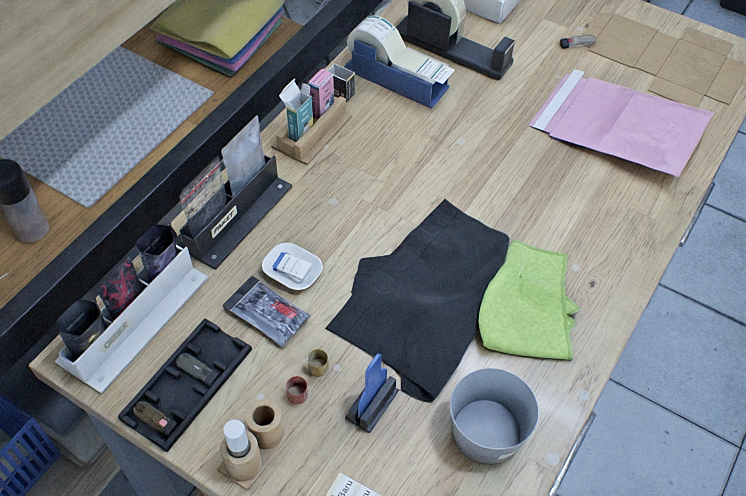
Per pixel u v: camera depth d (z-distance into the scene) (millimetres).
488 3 1263
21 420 1439
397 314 949
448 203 1061
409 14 1209
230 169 994
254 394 904
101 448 1484
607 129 1111
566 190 1083
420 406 898
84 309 875
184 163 1107
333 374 920
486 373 865
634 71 1221
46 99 879
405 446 871
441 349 922
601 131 1115
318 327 955
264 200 1060
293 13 1691
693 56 1239
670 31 1276
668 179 1096
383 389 883
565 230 1044
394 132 1141
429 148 1124
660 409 1770
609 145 1103
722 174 2169
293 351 936
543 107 1172
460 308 952
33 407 1504
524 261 1000
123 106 1192
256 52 1264
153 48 1267
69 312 863
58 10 837
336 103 1130
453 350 925
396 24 1277
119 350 929
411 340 932
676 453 1712
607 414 1761
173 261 951
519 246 1012
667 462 1700
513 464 861
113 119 1176
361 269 1000
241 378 916
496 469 858
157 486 1230
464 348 930
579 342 948
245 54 1237
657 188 1087
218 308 969
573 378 921
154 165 1100
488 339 926
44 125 1168
